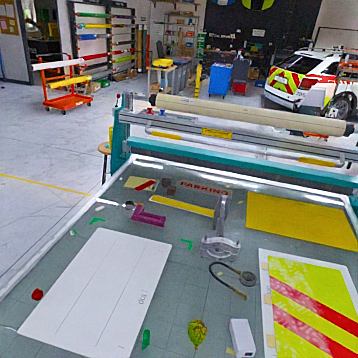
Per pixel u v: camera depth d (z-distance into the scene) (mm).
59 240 1400
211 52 10598
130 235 1450
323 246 1517
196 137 5231
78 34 6729
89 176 3710
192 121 1855
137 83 8867
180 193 1862
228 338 1035
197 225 1588
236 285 1247
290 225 1631
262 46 10500
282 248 1478
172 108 1969
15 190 3302
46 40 9005
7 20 6891
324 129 1763
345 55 5058
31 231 2728
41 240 2634
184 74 8353
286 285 1250
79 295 1124
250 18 10196
